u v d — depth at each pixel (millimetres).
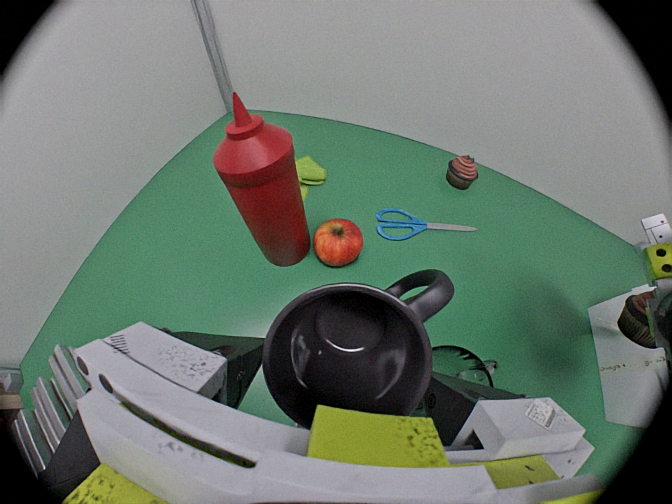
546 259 313
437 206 381
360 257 338
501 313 277
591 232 335
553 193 376
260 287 322
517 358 240
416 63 334
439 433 76
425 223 357
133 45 278
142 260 356
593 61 164
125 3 217
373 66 377
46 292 287
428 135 457
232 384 75
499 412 54
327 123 533
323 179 419
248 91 555
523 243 333
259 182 188
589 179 295
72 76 213
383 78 392
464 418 65
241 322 296
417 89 379
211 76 498
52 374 235
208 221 390
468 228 350
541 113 276
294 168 216
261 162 176
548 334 248
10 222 202
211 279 331
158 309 307
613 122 200
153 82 364
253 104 593
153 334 66
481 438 52
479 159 434
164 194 443
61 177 269
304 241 312
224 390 68
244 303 310
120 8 216
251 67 479
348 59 384
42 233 261
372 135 497
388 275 321
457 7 217
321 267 333
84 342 272
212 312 304
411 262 329
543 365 227
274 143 181
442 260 328
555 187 362
